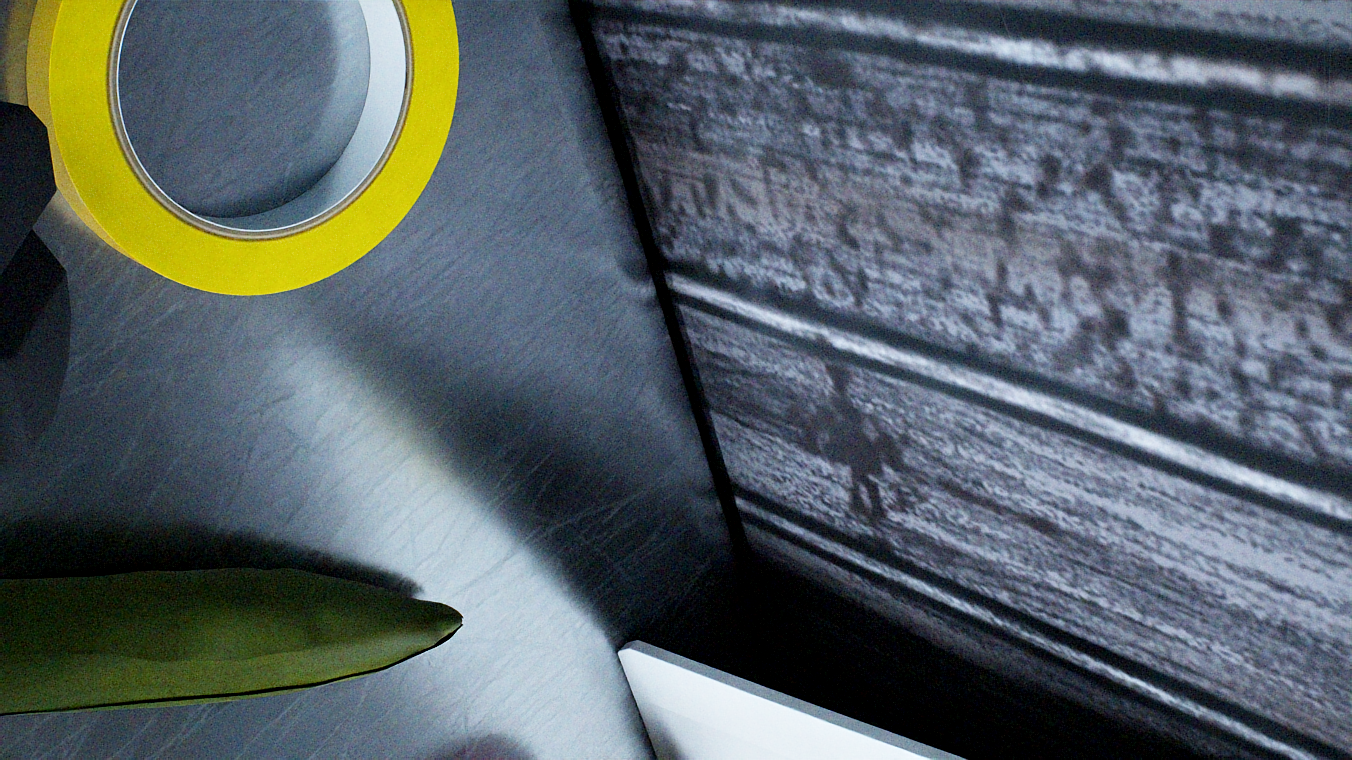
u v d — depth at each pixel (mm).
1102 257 357
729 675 489
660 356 502
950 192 386
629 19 455
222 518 415
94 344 380
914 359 432
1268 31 290
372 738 466
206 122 385
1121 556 406
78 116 345
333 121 407
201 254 374
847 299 442
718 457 548
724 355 510
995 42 349
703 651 547
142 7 366
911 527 477
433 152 408
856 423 471
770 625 586
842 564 521
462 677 482
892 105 387
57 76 340
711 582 541
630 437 501
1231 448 354
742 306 487
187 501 408
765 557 560
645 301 492
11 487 375
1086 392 384
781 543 545
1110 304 362
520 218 453
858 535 503
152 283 386
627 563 514
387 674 463
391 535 452
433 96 403
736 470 543
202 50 379
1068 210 358
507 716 498
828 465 495
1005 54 348
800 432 498
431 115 405
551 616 499
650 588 523
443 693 479
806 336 468
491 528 475
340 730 457
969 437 431
